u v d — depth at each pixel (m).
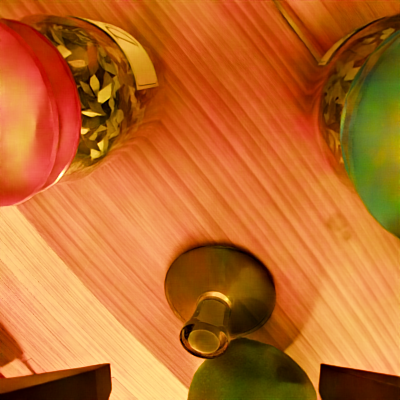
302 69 0.143
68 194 0.193
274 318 0.195
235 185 0.170
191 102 0.159
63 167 0.101
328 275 0.178
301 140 0.155
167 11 0.145
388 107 0.066
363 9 0.128
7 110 0.086
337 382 0.092
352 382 0.084
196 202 0.178
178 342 0.218
